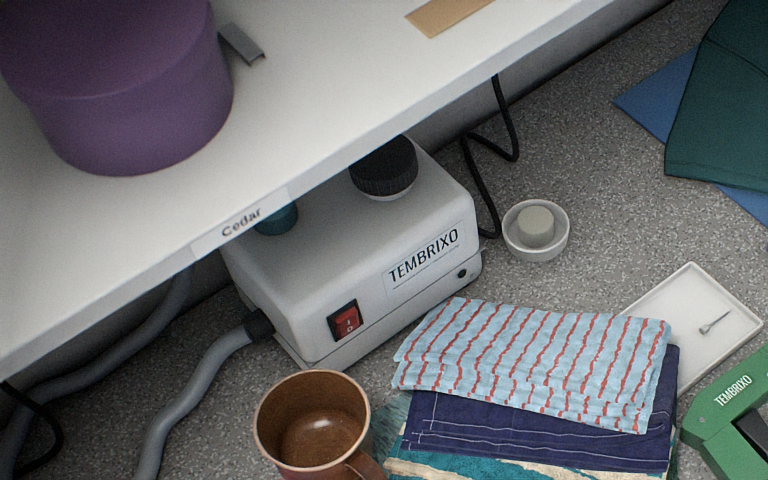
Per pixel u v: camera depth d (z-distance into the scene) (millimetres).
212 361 1030
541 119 1237
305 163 722
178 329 1103
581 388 983
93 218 702
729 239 1145
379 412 1046
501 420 990
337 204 1013
